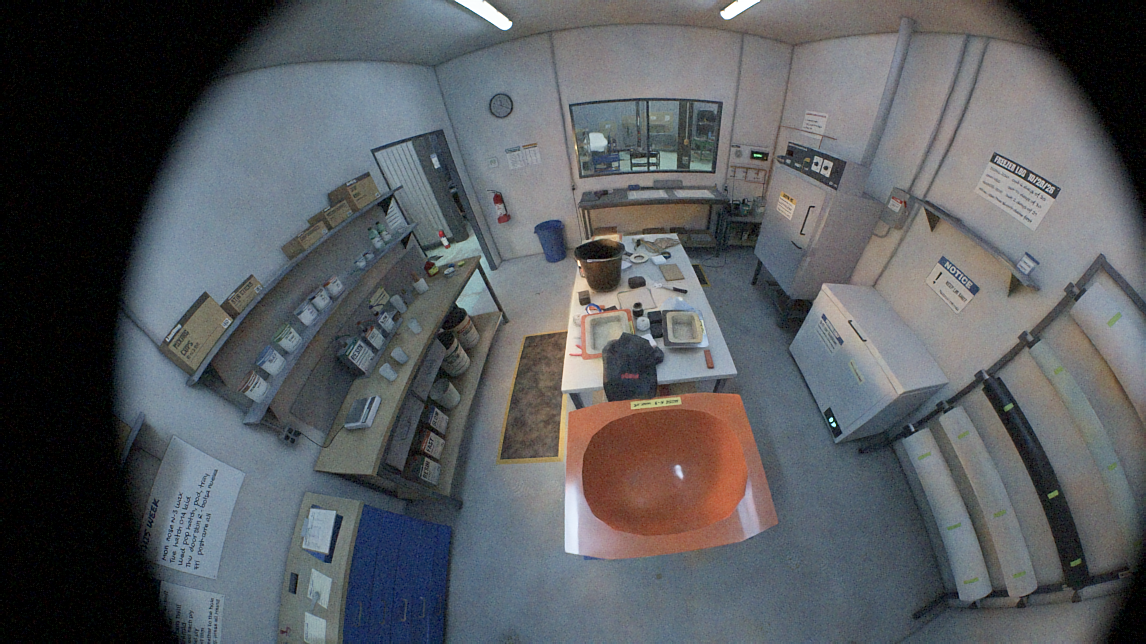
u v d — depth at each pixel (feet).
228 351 1.479
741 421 3.725
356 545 2.525
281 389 2.524
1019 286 2.174
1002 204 2.014
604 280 5.211
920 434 4.468
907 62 2.265
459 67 5.021
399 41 2.290
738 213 10.984
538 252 12.718
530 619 4.169
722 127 8.365
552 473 6.111
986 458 2.840
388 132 4.085
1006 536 2.058
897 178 4.270
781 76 6.300
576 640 3.969
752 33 4.941
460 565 4.710
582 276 5.901
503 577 4.651
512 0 2.476
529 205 10.553
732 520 2.935
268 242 1.941
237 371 1.656
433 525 4.512
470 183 8.963
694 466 4.199
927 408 4.812
